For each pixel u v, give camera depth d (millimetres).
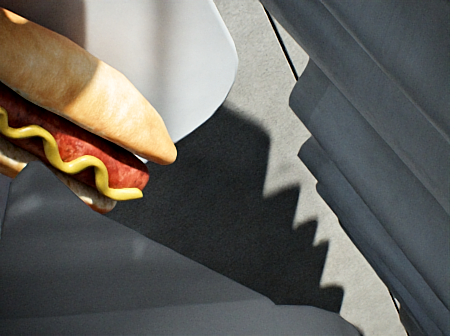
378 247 1677
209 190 1899
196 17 494
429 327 1706
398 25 1018
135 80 504
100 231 107
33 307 83
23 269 94
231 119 1789
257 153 1891
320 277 2321
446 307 1470
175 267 91
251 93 1767
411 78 1019
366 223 1693
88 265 94
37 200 125
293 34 1423
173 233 1937
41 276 92
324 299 2403
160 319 79
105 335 78
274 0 1417
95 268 93
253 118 1816
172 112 533
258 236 2082
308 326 77
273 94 1797
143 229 1884
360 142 1587
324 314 79
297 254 2204
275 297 2285
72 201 122
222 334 77
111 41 479
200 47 510
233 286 84
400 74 1035
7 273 94
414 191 1505
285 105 1834
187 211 1910
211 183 1887
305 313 79
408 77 1023
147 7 475
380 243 1670
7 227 112
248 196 1971
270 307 79
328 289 2378
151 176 1791
